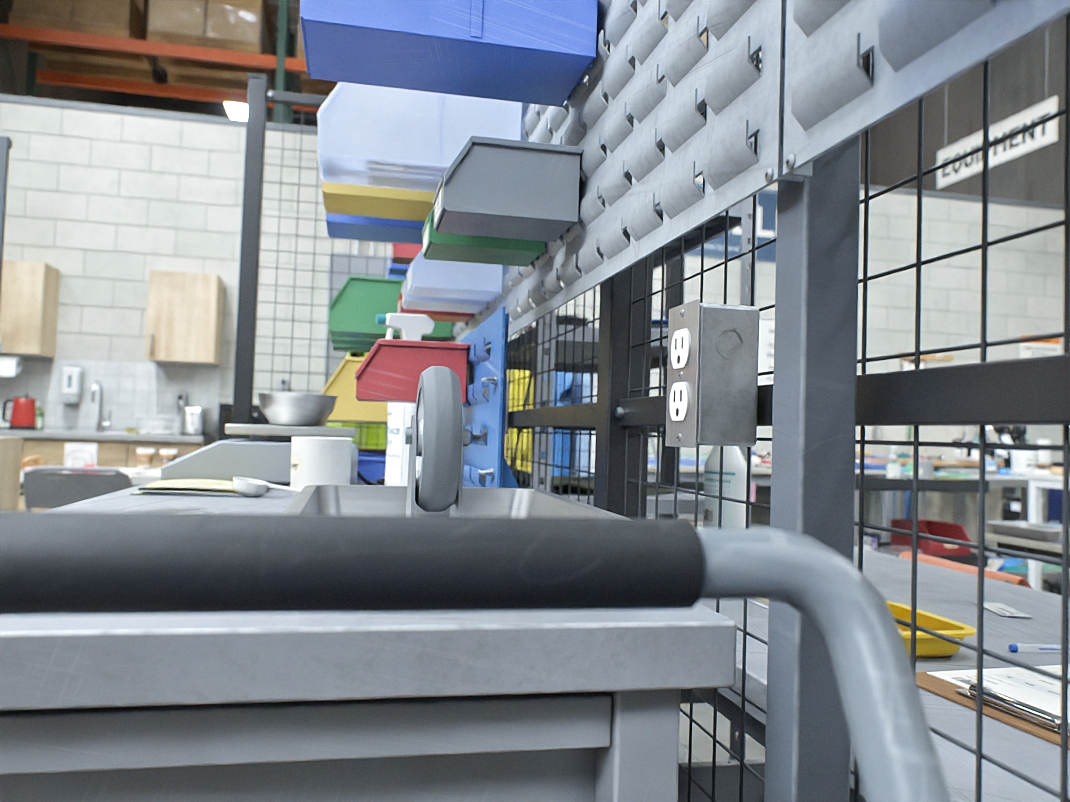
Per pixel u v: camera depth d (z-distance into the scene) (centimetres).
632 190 72.1
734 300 702.1
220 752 44.7
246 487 117.5
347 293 189.5
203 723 44.6
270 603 25.2
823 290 47.0
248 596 25.0
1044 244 767.2
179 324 581.9
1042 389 36.8
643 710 49.0
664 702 49.3
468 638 45.0
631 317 95.9
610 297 95.9
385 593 25.8
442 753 47.1
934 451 736.4
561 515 68.3
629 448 95.4
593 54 81.2
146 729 44.0
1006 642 89.0
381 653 44.1
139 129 610.2
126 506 100.8
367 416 170.9
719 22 54.4
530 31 80.0
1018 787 50.9
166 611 25.0
